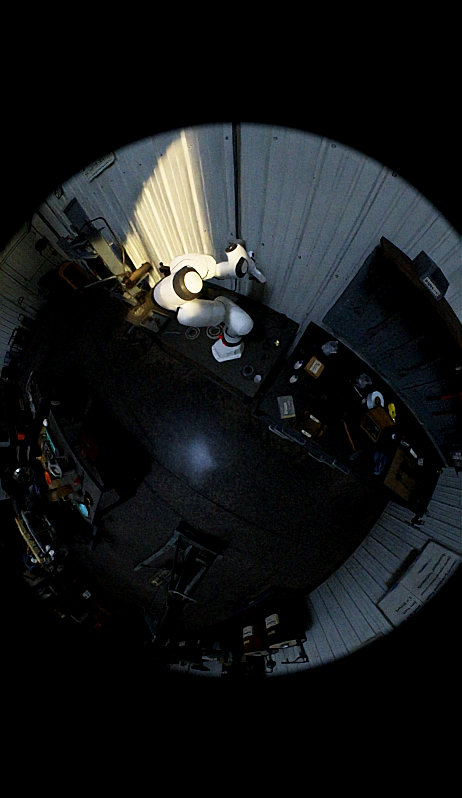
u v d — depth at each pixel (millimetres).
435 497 671
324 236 386
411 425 841
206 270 425
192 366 1674
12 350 1728
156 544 1527
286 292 870
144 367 1915
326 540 1485
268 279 846
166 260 1067
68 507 1445
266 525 1577
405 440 826
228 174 219
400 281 293
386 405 878
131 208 449
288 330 1016
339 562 1324
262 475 1685
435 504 616
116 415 1826
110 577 1288
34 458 1556
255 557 1489
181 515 1616
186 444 1756
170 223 609
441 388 456
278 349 995
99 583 1182
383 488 779
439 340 300
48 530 656
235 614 1095
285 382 920
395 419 807
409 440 823
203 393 1840
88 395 1887
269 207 362
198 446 1751
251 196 327
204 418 1797
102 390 1889
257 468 1699
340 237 344
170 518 1607
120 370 1924
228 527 1585
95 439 1542
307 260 562
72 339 2103
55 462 713
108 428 1801
